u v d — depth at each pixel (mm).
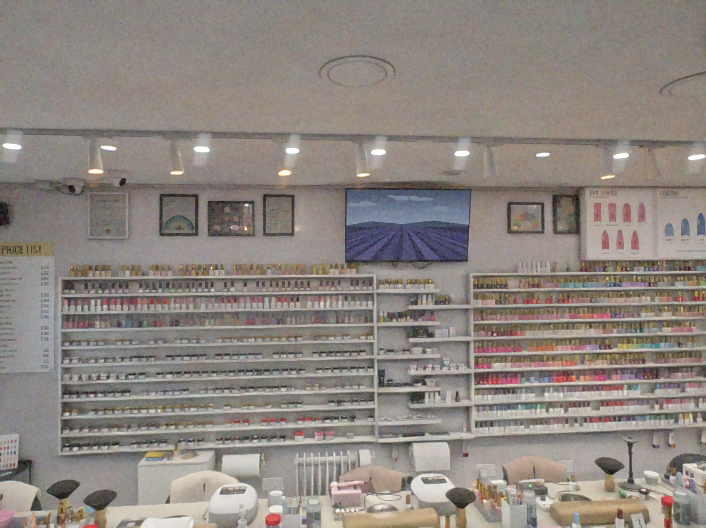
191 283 3279
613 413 3481
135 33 1238
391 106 1795
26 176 2974
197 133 2086
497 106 1806
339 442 3284
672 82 1589
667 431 3599
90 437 3194
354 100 1729
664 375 3551
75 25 1196
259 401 3307
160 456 3035
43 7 1115
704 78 1545
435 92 1660
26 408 3163
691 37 1287
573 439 3526
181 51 1340
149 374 3239
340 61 1395
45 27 1204
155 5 1111
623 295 3530
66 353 3191
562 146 2387
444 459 3250
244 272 3258
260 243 3334
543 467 2563
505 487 2255
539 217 3527
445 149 2423
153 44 1298
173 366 3256
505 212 3512
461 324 3462
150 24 1195
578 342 3484
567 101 1760
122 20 1175
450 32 1248
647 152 2297
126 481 3214
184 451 3195
